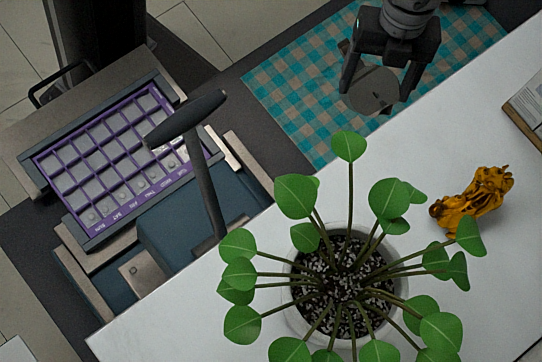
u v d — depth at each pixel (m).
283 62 1.610
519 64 0.818
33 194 1.429
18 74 2.495
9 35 2.529
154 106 1.503
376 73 1.244
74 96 1.491
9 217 1.458
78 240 1.388
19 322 2.280
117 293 1.411
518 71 0.816
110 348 0.691
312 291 0.652
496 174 0.723
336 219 0.748
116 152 1.468
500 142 0.790
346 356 0.712
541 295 0.749
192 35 2.601
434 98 0.796
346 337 0.645
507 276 0.751
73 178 1.427
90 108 1.487
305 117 1.580
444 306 0.736
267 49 1.615
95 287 1.380
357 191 0.759
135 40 2.170
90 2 1.792
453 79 0.805
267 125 1.567
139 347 0.694
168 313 0.706
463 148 0.784
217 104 0.957
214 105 0.954
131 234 1.428
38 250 1.447
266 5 2.663
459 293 0.741
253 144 1.553
